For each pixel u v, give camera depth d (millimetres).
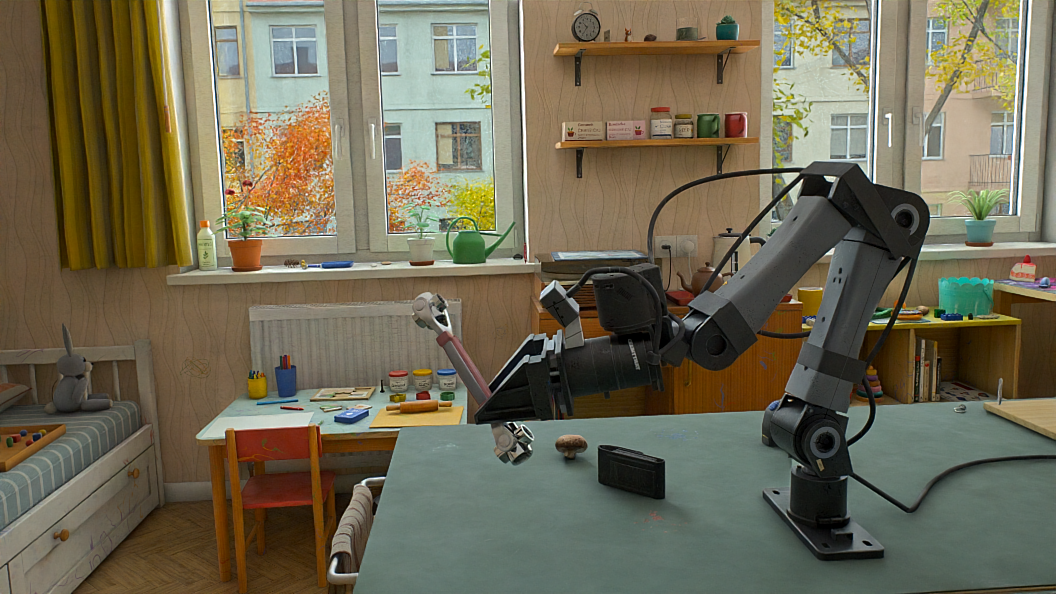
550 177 3068
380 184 3201
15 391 2841
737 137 2974
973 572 848
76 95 2810
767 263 899
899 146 3353
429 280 3086
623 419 1425
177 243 2833
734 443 1280
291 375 2814
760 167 3301
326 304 3005
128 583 2468
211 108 3119
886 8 3254
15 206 2944
